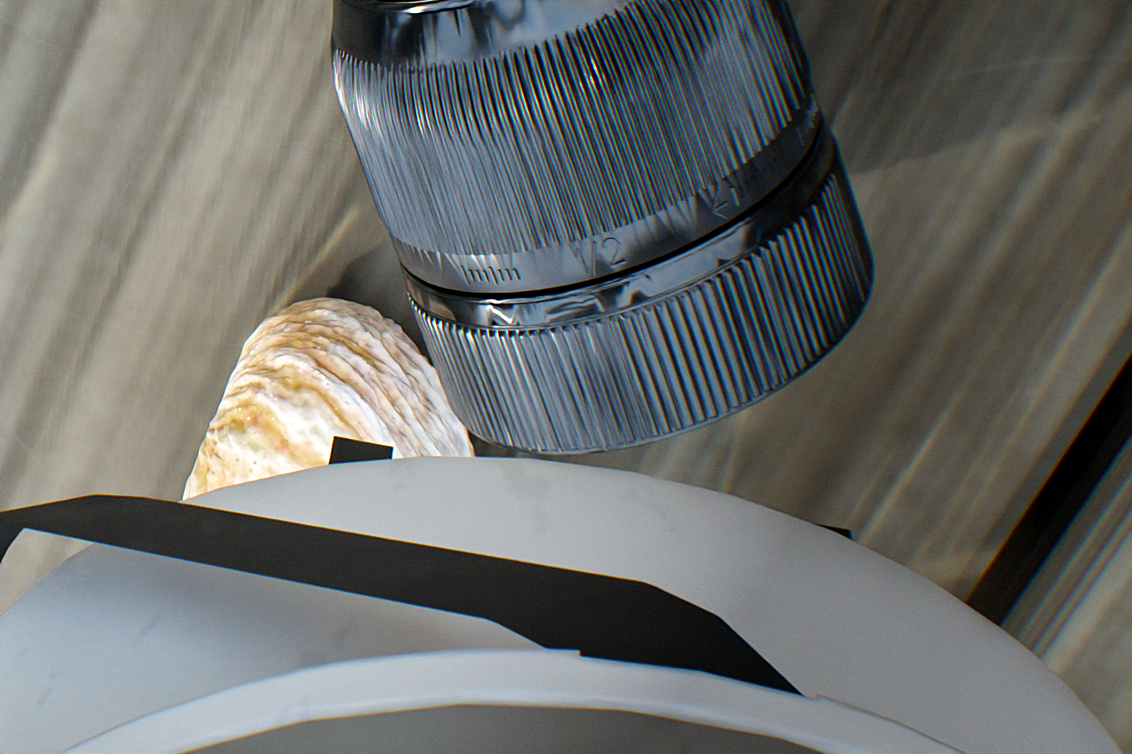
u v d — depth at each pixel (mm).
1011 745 168
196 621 171
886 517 350
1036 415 337
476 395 310
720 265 296
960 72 321
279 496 184
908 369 340
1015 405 337
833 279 303
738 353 299
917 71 322
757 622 169
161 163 358
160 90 354
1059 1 313
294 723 136
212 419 374
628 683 135
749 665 140
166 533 169
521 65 290
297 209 355
